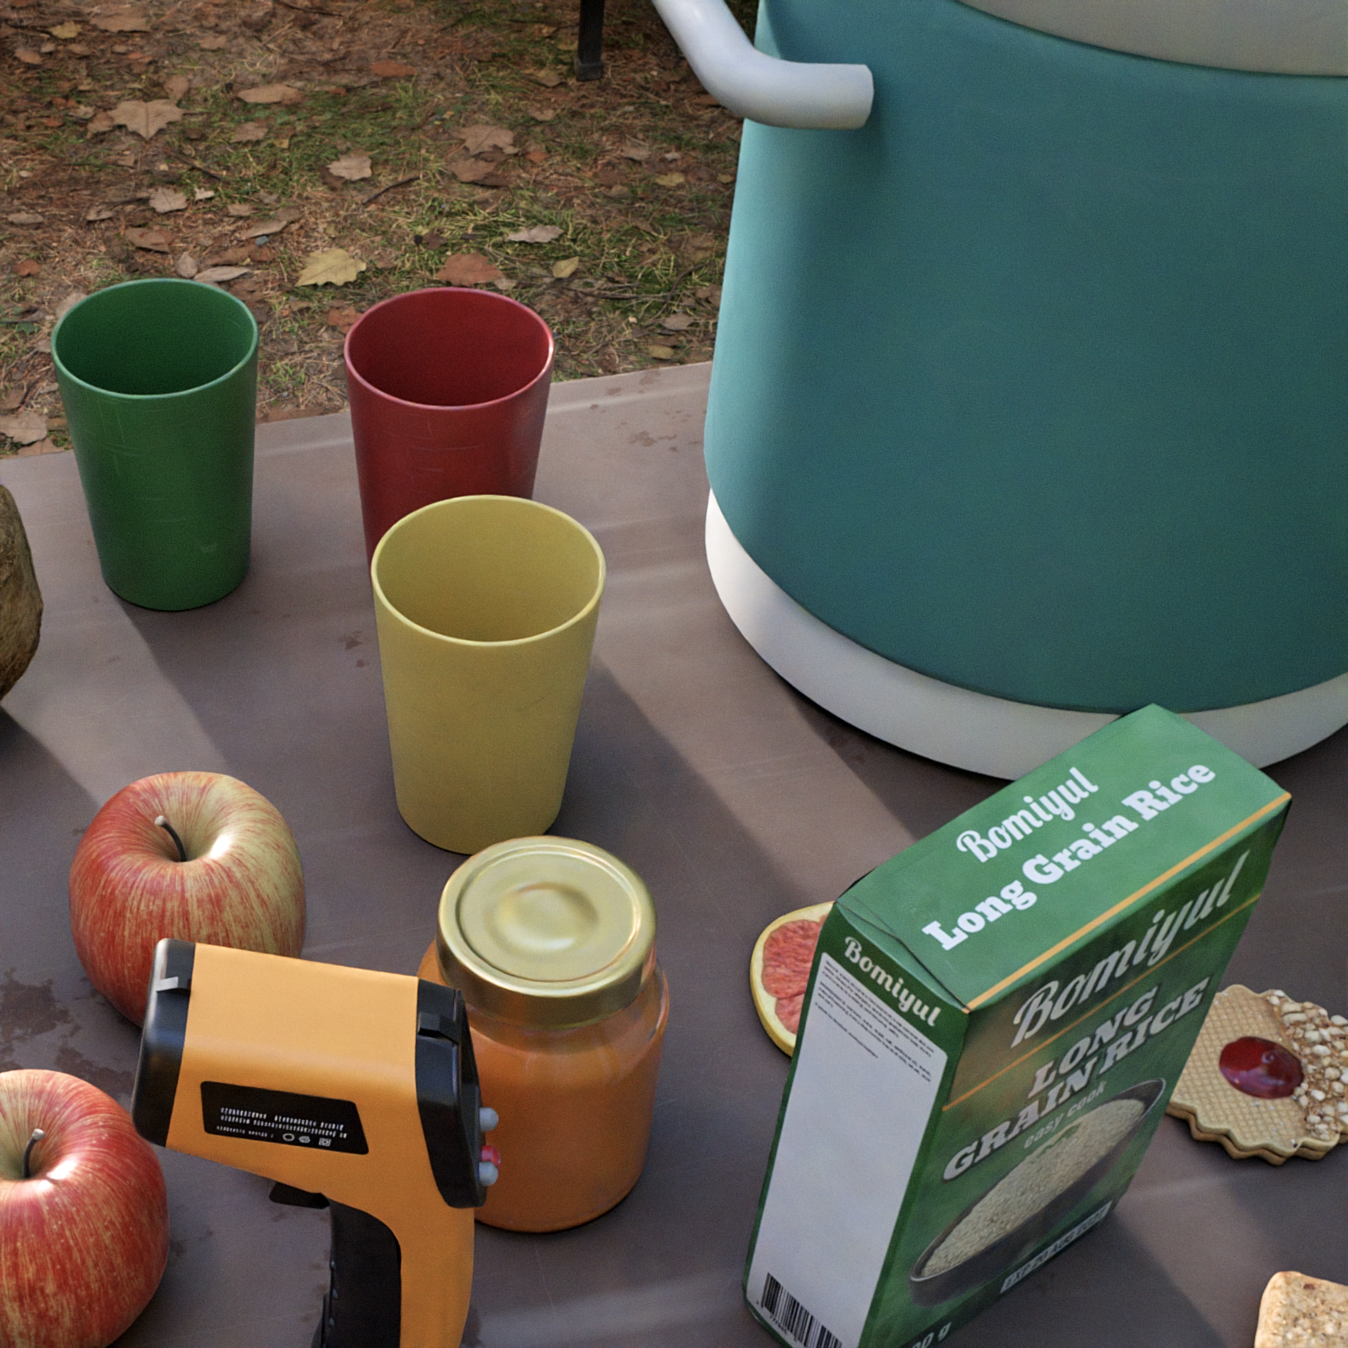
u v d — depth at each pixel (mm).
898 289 654
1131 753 533
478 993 587
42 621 839
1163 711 543
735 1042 699
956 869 511
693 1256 649
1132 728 539
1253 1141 657
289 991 511
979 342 646
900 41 609
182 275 2534
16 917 743
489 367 809
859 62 626
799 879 742
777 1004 700
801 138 665
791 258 691
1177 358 623
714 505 823
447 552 729
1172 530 667
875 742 783
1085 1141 587
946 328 650
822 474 720
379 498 794
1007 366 646
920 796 765
